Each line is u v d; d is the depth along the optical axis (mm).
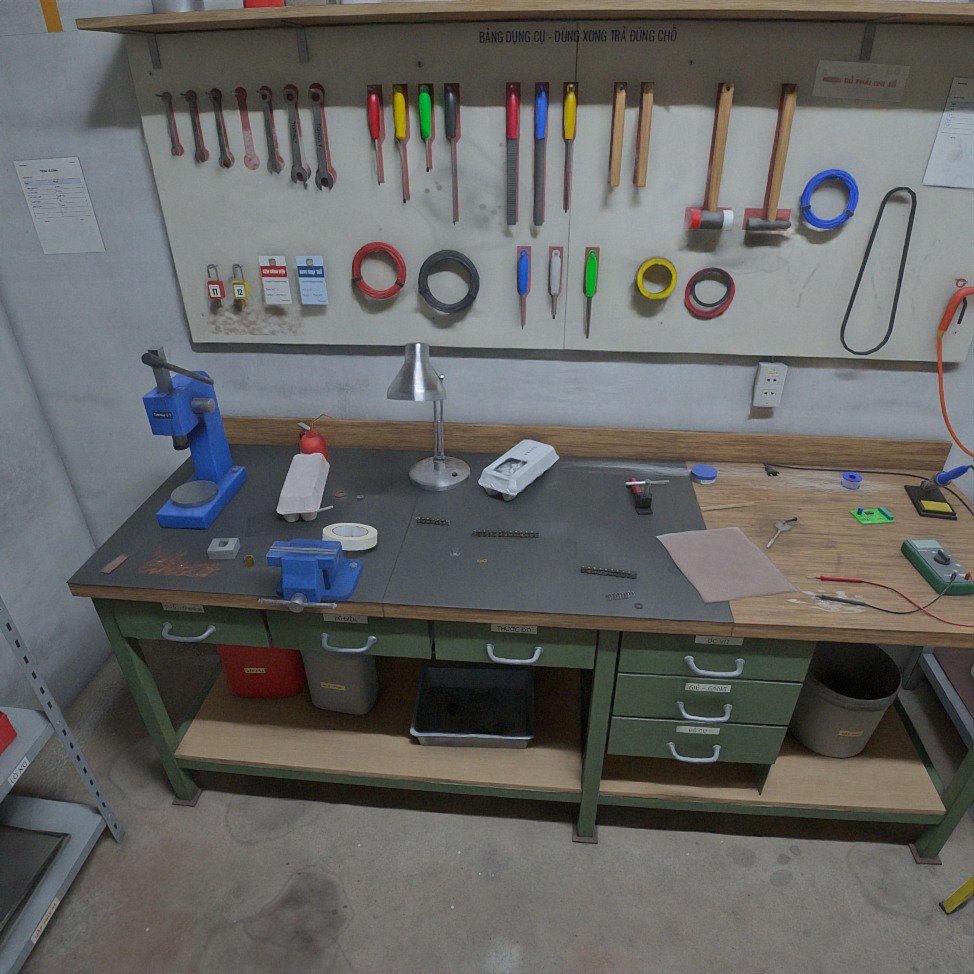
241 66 1512
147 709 1740
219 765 1845
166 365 1418
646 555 1553
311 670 1898
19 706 2033
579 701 1999
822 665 1934
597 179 1571
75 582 1482
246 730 1914
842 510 1706
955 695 2037
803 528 1639
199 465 1751
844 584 1454
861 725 1723
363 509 1731
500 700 2004
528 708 1936
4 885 1588
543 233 1647
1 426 1929
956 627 1332
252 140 1594
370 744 1873
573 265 1680
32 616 2080
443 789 1800
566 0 1254
